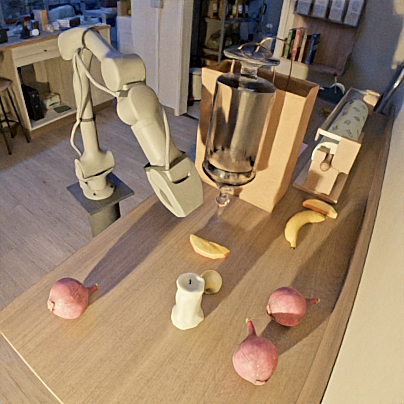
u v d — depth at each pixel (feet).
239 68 2.441
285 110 1.990
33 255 5.436
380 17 5.664
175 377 1.464
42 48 7.521
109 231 2.221
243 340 1.516
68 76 9.056
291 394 1.426
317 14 6.337
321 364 1.355
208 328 1.697
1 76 7.884
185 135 9.589
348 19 5.970
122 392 1.377
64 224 6.145
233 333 1.684
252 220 2.448
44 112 9.333
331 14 6.160
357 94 4.439
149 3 8.846
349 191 2.893
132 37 9.983
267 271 2.056
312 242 2.306
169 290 1.877
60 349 1.505
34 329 1.571
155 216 2.390
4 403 3.414
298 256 2.183
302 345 1.646
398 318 0.909
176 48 9.216
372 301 1.306
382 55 6.060
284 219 2.489
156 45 9.508
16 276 5.027
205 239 2.244
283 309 1.618
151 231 2.260
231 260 2.108
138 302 1.789
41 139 8.778
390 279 1.202
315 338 1.683
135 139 9.144
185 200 1.950
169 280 1.936
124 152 8.515
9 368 3.796
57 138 8.881
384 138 3.719
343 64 6.227
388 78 6.237
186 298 1.494
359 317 1.384
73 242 5.794
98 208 2.882
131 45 10.947
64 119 9.435
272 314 1.664
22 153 8.109
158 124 1.834
